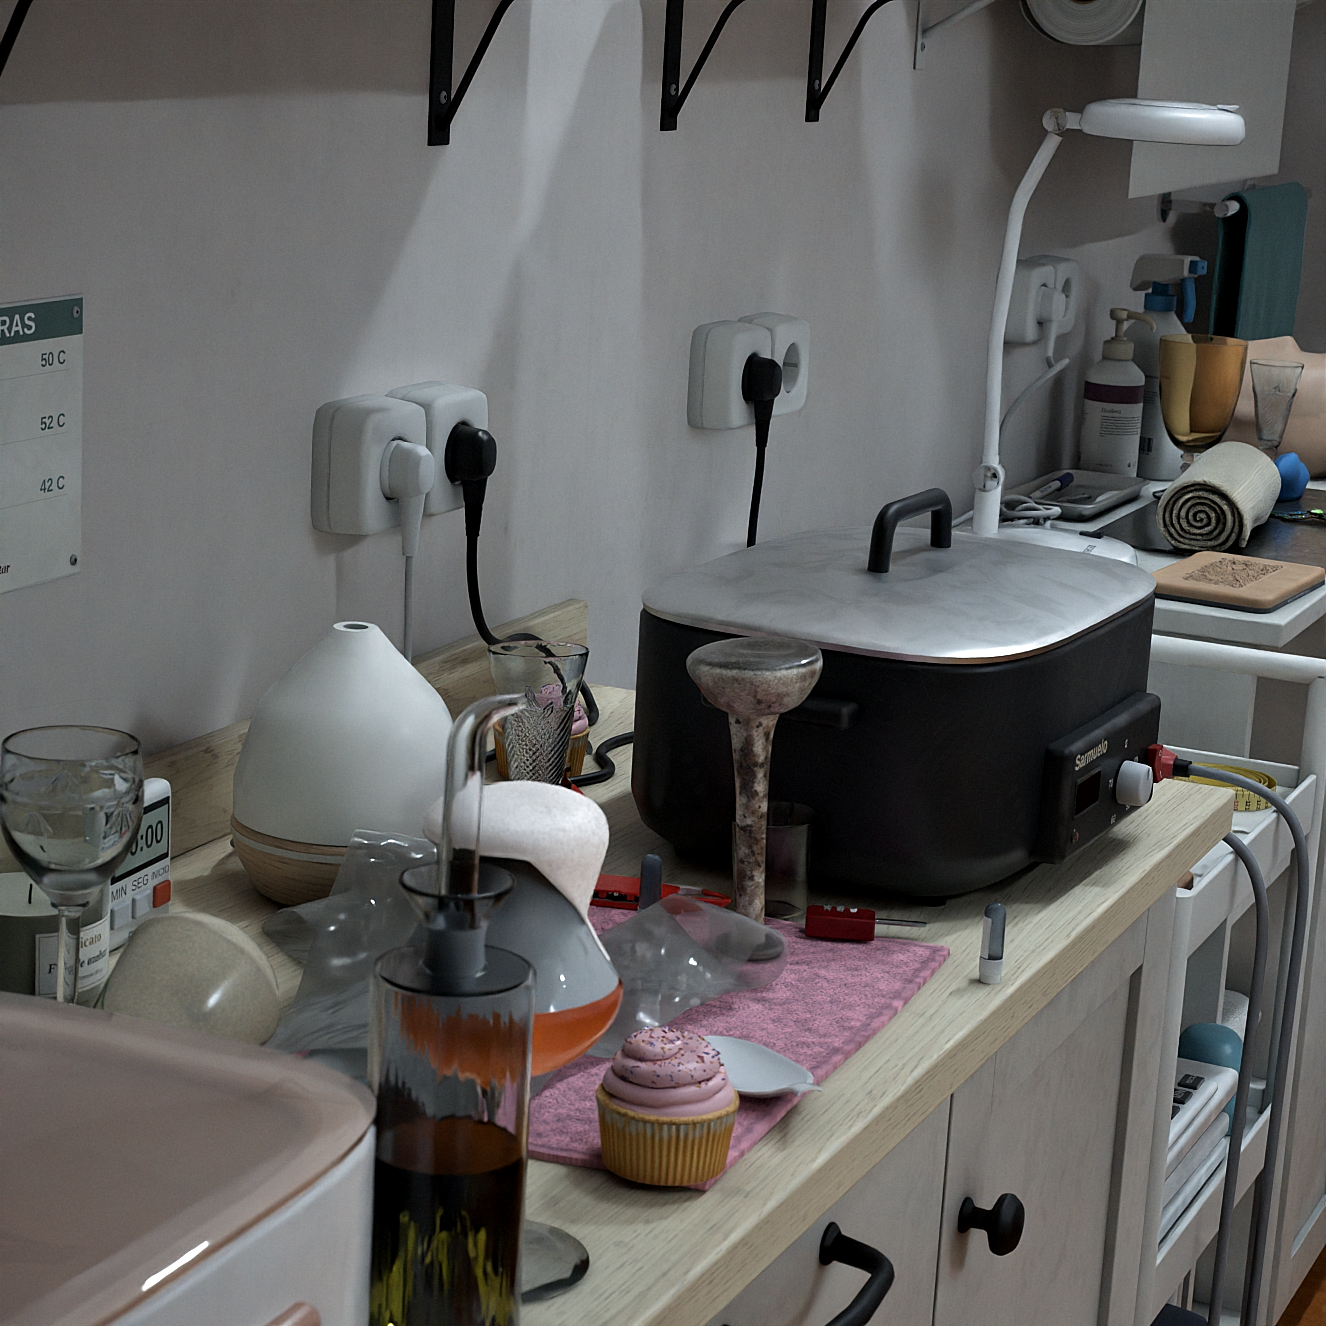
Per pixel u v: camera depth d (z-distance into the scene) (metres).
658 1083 1.252
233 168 1.662
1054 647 1.659
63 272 1.533
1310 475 3.229
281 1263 0.935
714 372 2.266
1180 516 2.737
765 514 2.458
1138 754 1.781
